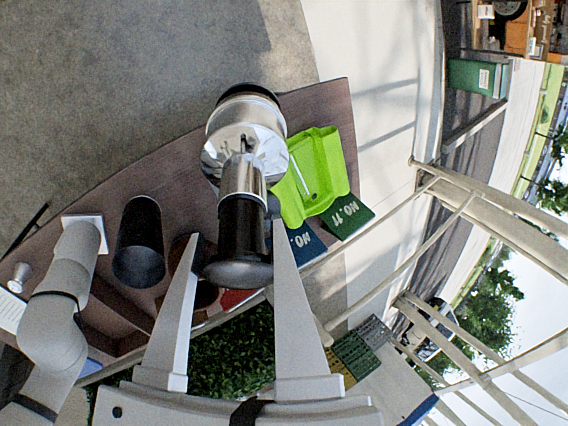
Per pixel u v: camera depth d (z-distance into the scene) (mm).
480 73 1470
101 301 429
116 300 496
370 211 717
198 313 584
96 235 398
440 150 2391
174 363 93
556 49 1299
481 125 2663
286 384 78
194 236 155
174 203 511
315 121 589
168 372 88
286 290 113
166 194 490
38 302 190
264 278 149
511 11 1387
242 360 1071
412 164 2159
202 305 483
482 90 1554
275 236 140
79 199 379
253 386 1042
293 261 125
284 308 107
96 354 537
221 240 151
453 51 1690
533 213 1448
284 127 255
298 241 692
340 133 649
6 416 80
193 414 63
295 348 91
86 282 296
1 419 73
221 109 224
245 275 142
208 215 573
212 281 149
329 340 1040
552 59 1272
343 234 691
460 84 1748
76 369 192
